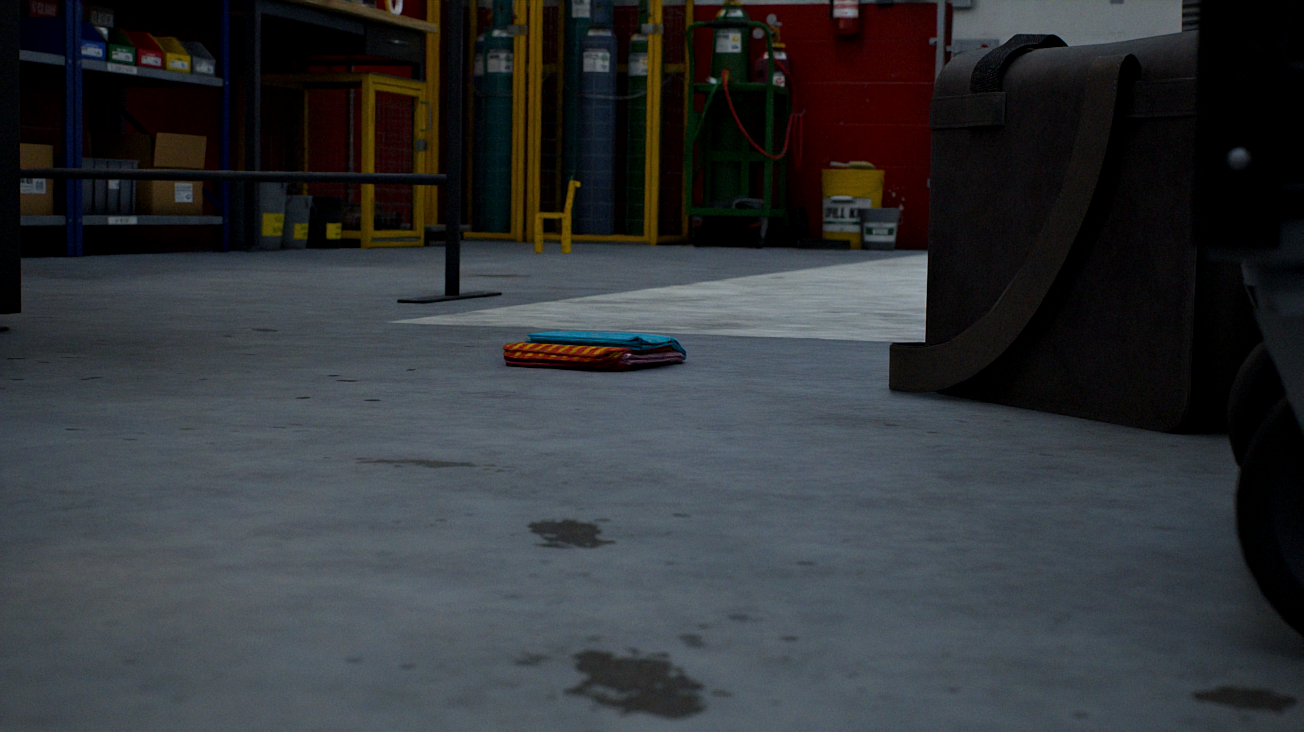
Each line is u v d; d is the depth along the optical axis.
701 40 9.558
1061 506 1.180
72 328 2.597
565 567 0.949
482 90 9.253
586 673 0.734
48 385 1.809
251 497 1.152
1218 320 1.586
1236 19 0.726
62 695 0.687
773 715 0.679
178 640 0.776
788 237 9.508
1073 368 1.702
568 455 1.376
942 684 0.728
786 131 9.161
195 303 3.278
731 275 5.194
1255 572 0.782
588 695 0.701
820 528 1.081
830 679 0.732
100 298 3.379
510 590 0.890
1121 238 1.639
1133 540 1.061
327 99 8.354
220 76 6.482
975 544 1.038
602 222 9.225
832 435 1.530
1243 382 1.116
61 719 0.655
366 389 1.831
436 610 0.843
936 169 1.897
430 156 9.335
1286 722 0.683
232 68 7.535
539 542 1.018
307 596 0.867
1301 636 0.824
